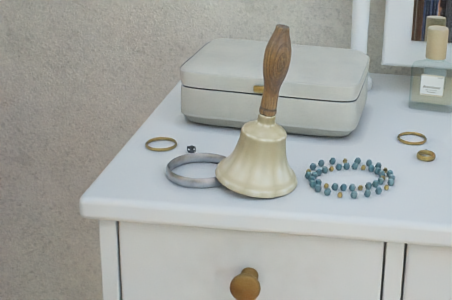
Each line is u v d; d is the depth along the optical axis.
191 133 0.931
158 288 0.818
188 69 0.927
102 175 0.818
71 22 1.209
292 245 0.790
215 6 1.184
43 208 1.320
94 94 1.246
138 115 1.252
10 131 1.277
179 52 1.212
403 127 0.981
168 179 0.817
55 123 1.267
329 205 0.780
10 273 1.367
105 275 0.820
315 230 0.764
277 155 0.789
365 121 0.993
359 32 1.075
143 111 1.249
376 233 0.761
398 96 1.086
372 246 0.784
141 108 1.248
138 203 0.771
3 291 1.380
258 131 0.782
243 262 0.801
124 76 1.232
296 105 0.918
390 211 0.775
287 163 0.810
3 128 1.277
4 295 1.383
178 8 1.189
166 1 1.187
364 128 0.972
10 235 1.342
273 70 0.762
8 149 1.288
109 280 0.821
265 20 1.186
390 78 1.156
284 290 0.808
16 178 1.305
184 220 0.771
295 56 0.975
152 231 0.796
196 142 0.907
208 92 0.929
